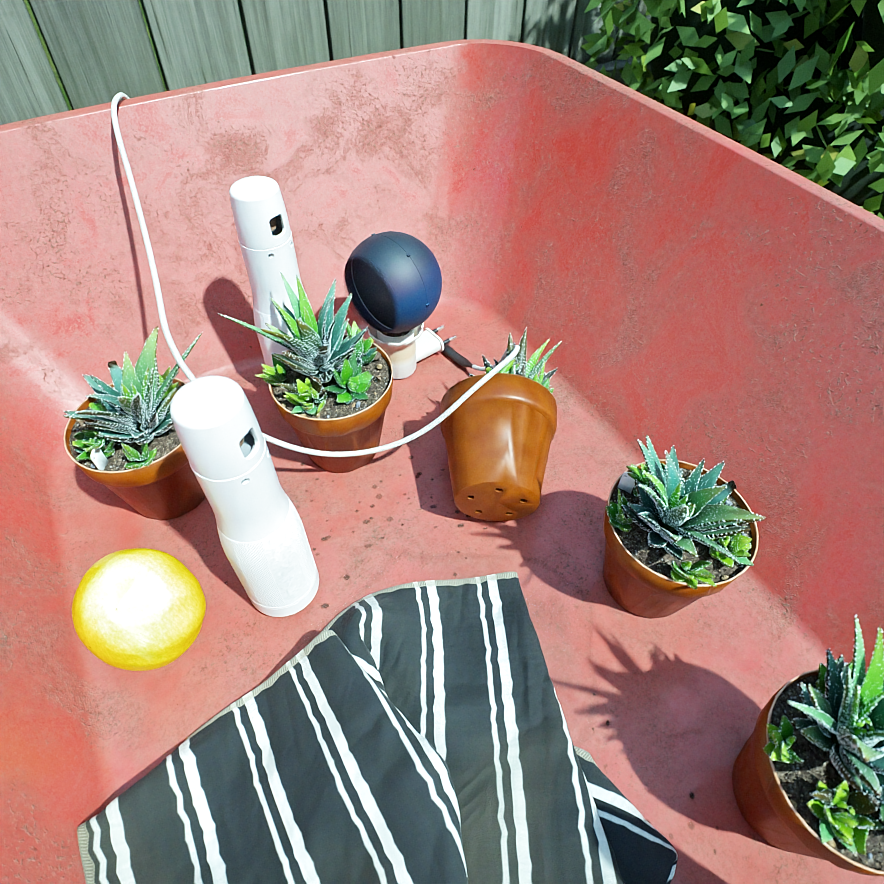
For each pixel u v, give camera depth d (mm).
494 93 542
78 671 362
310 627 389
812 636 385
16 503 410
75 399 490
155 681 365
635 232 462
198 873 293
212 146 468
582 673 372
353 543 430
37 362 467
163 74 875
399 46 1044
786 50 880
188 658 374
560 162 514
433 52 519
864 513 355
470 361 556
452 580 409
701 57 918
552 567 420
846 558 365
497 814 310
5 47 748
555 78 507
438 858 283
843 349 355
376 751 314
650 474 307
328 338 405
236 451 269
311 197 519
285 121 486
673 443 456
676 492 315
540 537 435
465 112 548
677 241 435
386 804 300
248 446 292
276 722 342
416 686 357
